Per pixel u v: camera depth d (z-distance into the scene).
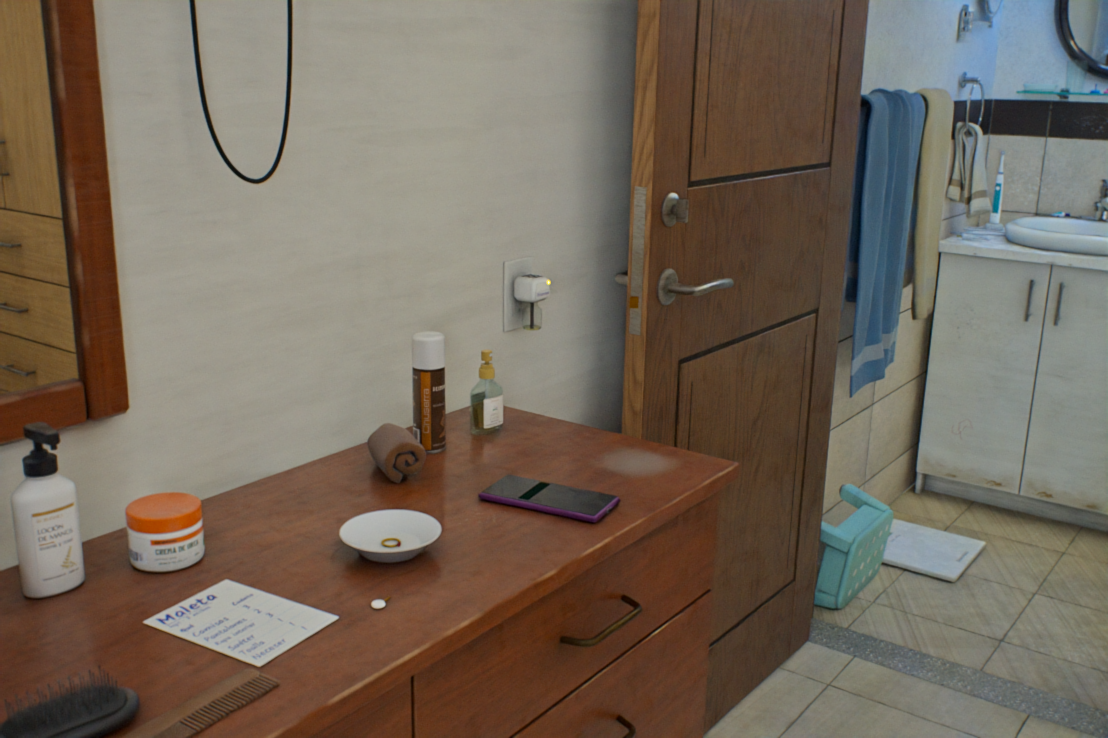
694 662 1.534
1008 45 3.696
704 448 2.103
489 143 1.681
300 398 1.463
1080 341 3.295
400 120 1.521
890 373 3.390
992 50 3.676
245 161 1.325
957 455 3.587
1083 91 3.593
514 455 1.504
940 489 3.716
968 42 3.460
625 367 1.894
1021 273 3.353
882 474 3.504
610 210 1.981
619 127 1.957
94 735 0.852
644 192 1.798
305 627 1.038
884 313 2.919
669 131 1.802
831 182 2.346
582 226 1.919
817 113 2.232
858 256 2.743
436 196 1.607
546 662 1.221
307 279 1.437
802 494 2.533
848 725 2.398
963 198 3.515
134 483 1.280
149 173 1.225
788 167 2.173
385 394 1.594
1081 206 3.660
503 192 1.729
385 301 1.560
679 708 1.521
